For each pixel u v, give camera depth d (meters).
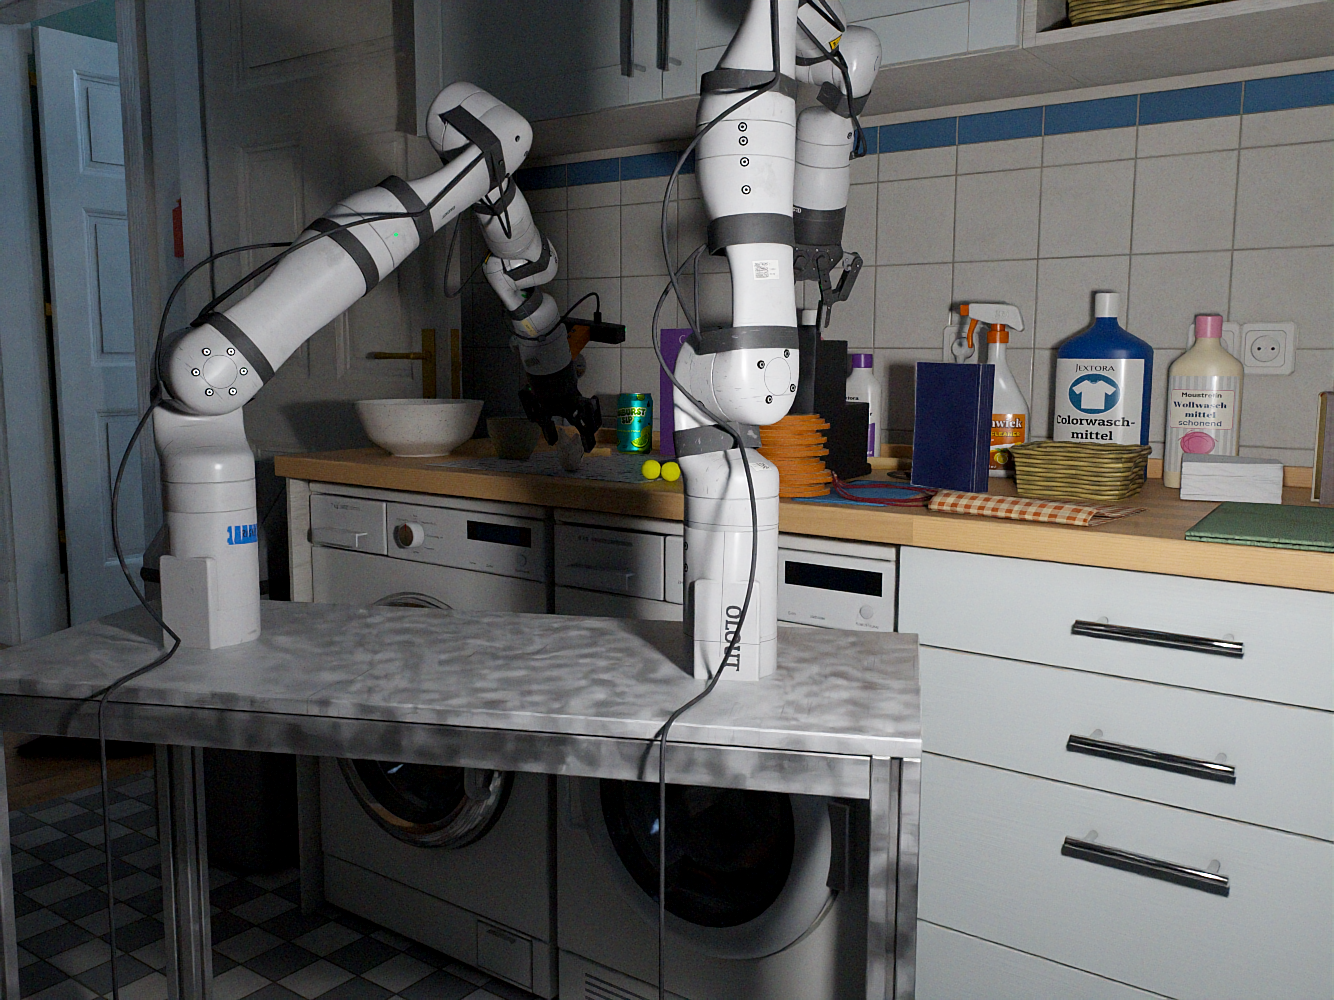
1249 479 1.506
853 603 1.530
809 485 1.577
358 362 2.777
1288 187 1.740
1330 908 1.200
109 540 4.548
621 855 1.770
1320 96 1.704
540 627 1.302
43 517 4.355
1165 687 1.275
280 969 2.078
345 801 2.225
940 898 1.460
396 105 2.593
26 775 3.016
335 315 1.259
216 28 2.953
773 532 1.102
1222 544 1.204
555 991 1.962
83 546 4.454
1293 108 1.726
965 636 1.406
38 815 2.759
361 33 2.649
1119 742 1.273
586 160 2.532
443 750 1.019
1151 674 1.282
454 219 2.558
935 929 1.468
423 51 2.327
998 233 2.004
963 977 1.452
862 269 2.161
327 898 2.293
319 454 2.173
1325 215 1.715
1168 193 1.838
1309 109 1.715
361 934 2.202
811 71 1.329
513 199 1.500
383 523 2.076
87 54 4.330
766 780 0.963
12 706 1.105
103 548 4.519
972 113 2.018
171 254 3.505
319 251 1.230
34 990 2.013
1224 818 1.257
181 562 1.201
